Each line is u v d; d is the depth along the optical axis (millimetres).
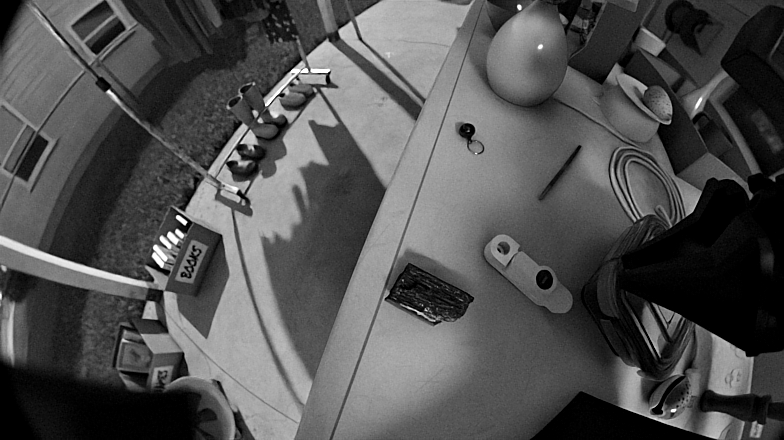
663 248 83
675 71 266
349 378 151
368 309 175
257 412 638
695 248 66
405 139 1203
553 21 166
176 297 857
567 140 243
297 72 1343
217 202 1108
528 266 158
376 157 1160
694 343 115
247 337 790
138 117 481
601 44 250
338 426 132
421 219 207
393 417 136
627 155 228
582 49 283
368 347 162
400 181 225
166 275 815
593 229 192
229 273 921
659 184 210
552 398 130
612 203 203
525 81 223
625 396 115
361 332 167
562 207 205
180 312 821
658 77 235
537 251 188
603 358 137
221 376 697
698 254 51
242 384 691
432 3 2345
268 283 900
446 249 194
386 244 199
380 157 1158
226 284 896
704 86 188
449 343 161
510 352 153
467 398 140
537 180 219
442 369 152
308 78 1571
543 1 157
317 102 1408
